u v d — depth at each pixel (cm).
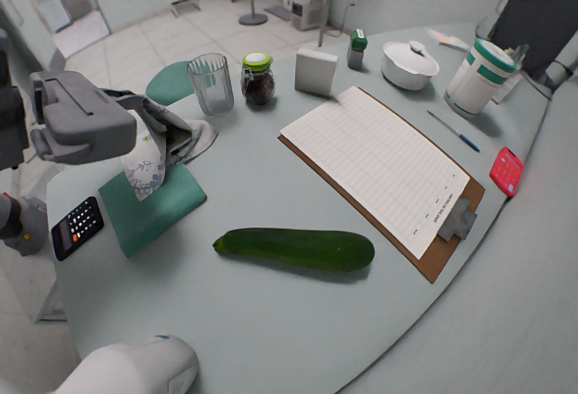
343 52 50.8
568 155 21.9
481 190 33.6
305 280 27.6
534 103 51.0
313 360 23.2
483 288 20.7
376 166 34.8
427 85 46.8
